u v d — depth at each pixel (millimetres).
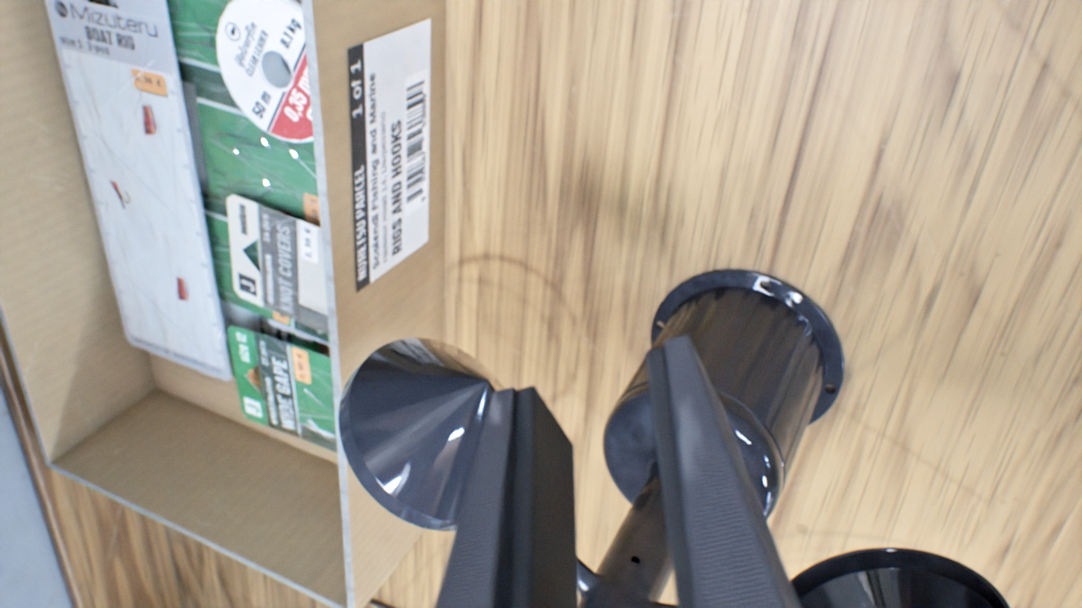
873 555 249
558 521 78
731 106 332
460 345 454
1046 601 367
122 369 564
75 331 523
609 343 409
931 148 307
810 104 318
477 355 452
